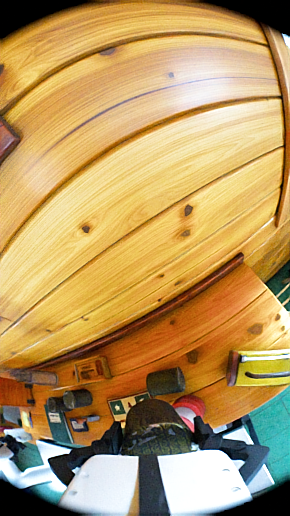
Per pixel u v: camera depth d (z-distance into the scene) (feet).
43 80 0.203
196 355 1.280
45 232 0.627
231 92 0.390
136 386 1.311
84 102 0.329
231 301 1.417
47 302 0.942
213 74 0.314
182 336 1.454
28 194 0.479
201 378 1.123
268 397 0.708
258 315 1.201
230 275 1.569
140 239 0.883
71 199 0.583
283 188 1.007
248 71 0.273
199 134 0.552
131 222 0.783
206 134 0.558
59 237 0.677
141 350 1.545
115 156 0.529
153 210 0.781
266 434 1.236
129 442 0.237
